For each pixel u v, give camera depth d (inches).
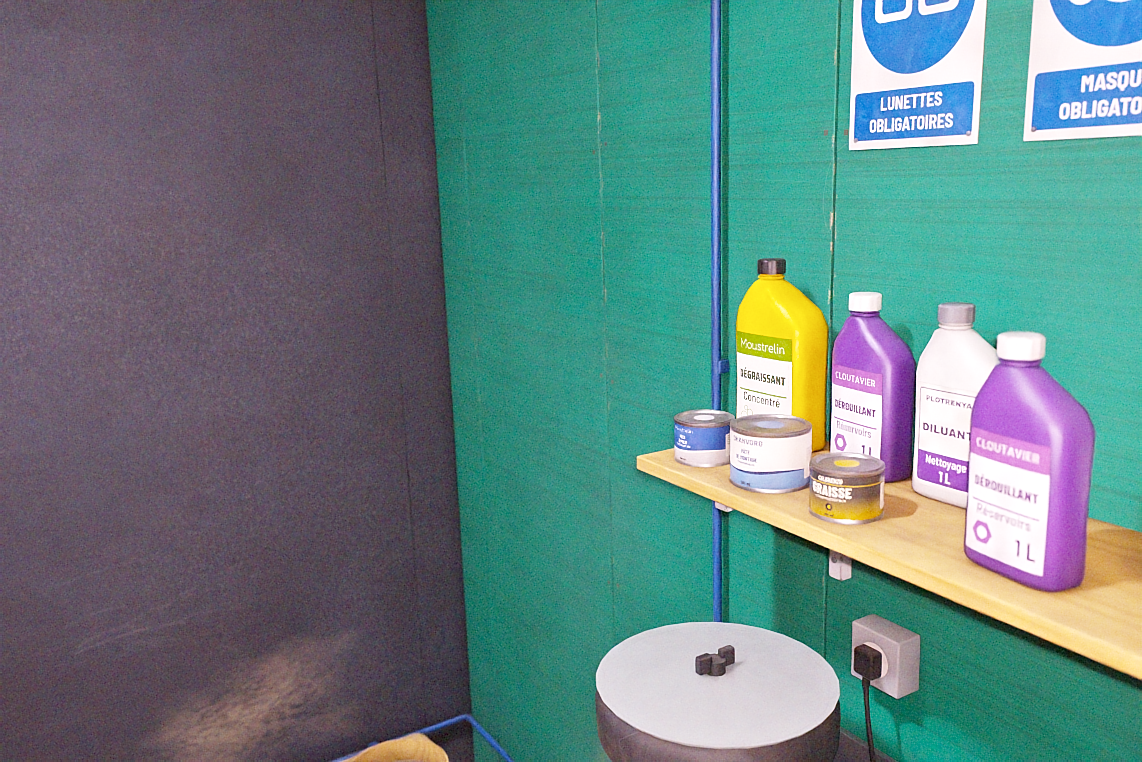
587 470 81.58
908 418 48.99
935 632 52.55
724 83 60.49
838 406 51.10
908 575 39.64
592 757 88.11
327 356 96.00
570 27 74.25
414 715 107.98
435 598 106.92
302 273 93.37
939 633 52.33
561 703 91.89
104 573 88.59
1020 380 36.56
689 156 64.35
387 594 103.77
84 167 82.45
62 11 79.90
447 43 92.53
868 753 57.47
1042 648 47.19
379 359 98.89
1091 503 43.98
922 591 52.88
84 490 86.56
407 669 106.55
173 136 85.58
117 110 83.04
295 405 95.14
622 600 79.74
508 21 82.13
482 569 103.36
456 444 104.56
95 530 87.58
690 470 52.52
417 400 101.85
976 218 46.82
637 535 76.39
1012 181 44.99
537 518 90.71
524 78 81.22
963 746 52.11
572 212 77.78
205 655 94.64
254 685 97.73
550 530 88.83
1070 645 33.99
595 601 83.59
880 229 51.77
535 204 82.65
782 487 48.37
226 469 92.69
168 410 89.09
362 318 97.24
